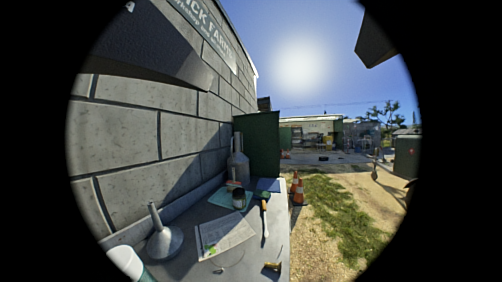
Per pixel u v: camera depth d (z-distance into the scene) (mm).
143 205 229
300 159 3901
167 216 278
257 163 842
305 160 3667
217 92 711
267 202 433
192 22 384
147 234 189
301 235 748
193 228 274
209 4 481
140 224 182
